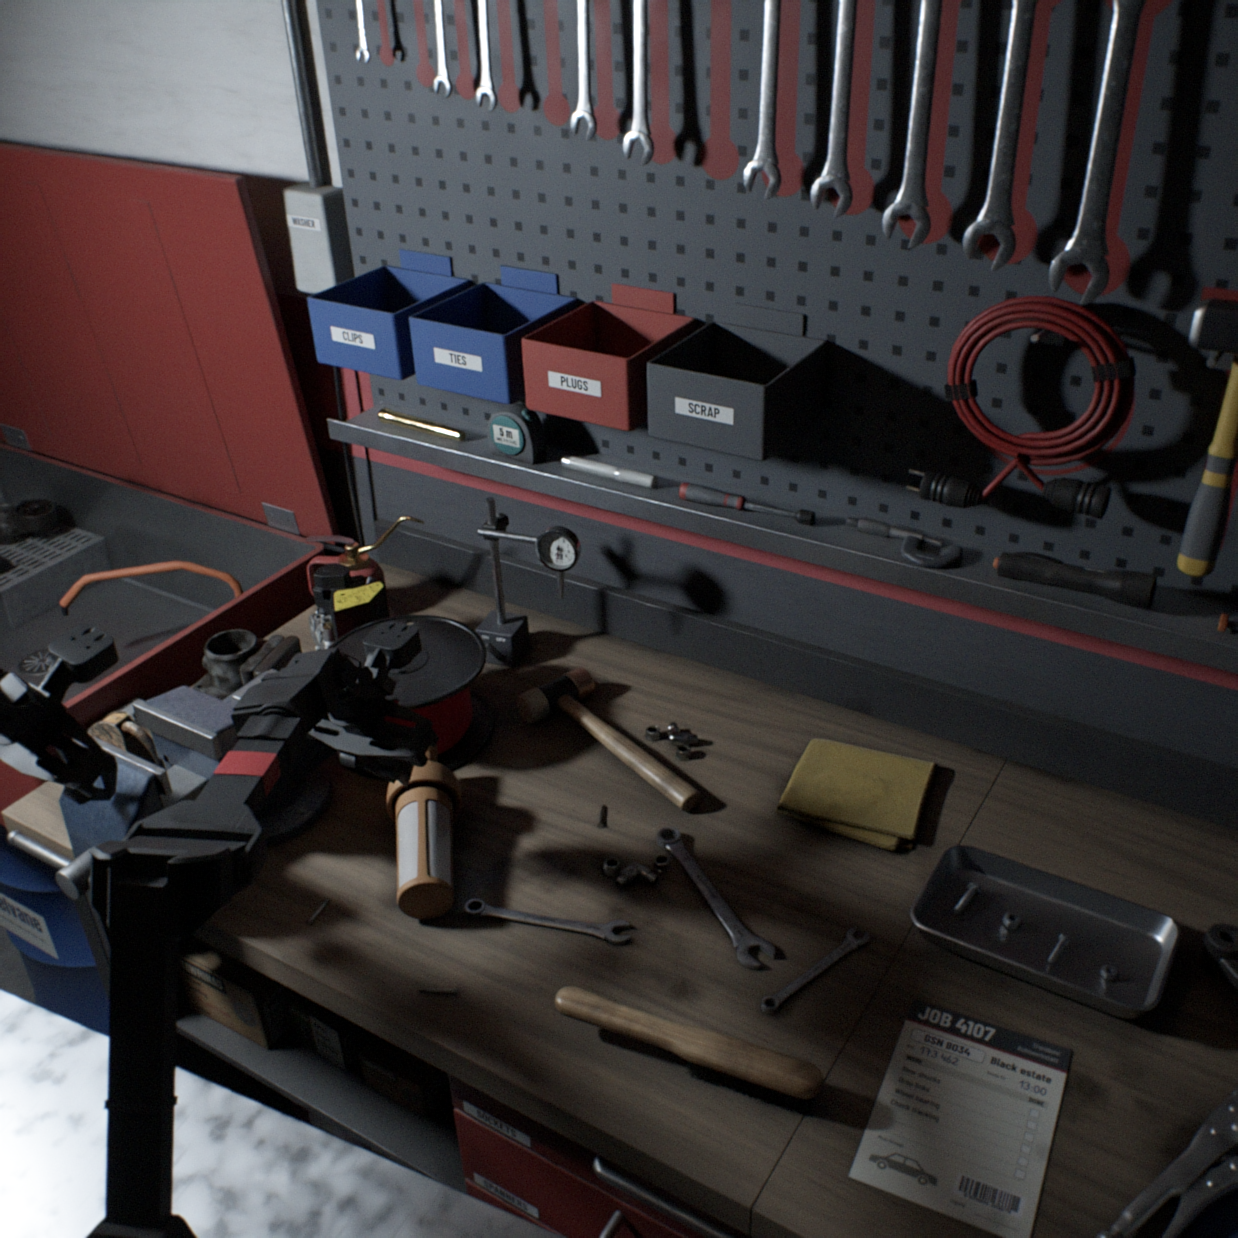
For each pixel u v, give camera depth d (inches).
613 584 70.87
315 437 78.58
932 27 45.73
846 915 52.55
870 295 53.34
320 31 62.21
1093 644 56.85
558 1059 46.94
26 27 75.29
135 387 81.33
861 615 62.86
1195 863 54.42
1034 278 49.40
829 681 64.35
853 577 62.06
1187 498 50.20
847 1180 42.42
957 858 53.66
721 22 51.30
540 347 56.30
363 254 67.53
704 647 67.82
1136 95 44.58
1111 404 47.81
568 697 64.42
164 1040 34.77
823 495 59.18
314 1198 43.53
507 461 64.73
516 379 58.69
